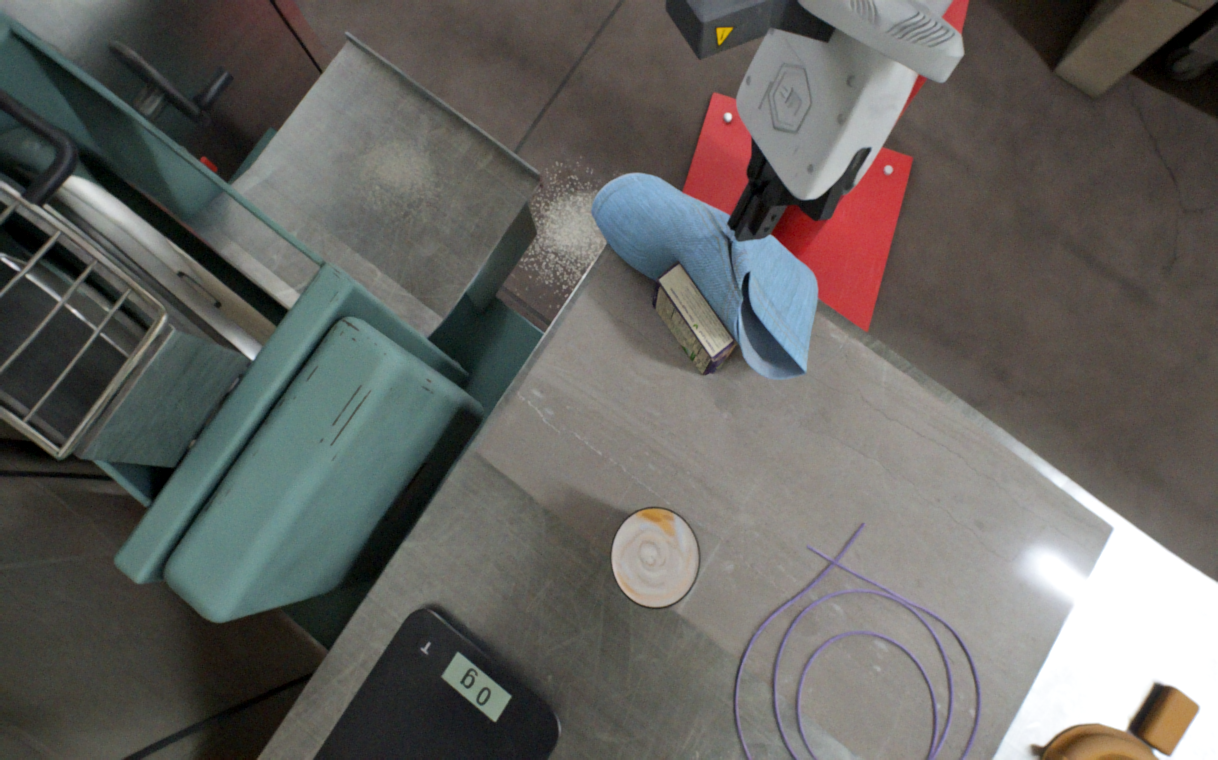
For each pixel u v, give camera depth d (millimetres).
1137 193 1579
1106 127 1605
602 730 611
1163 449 1489
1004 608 620
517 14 1659
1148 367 1517
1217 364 1517
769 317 570
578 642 622
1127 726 608
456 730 595
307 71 1030
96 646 736
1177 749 606
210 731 739
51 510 901
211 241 782
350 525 613
